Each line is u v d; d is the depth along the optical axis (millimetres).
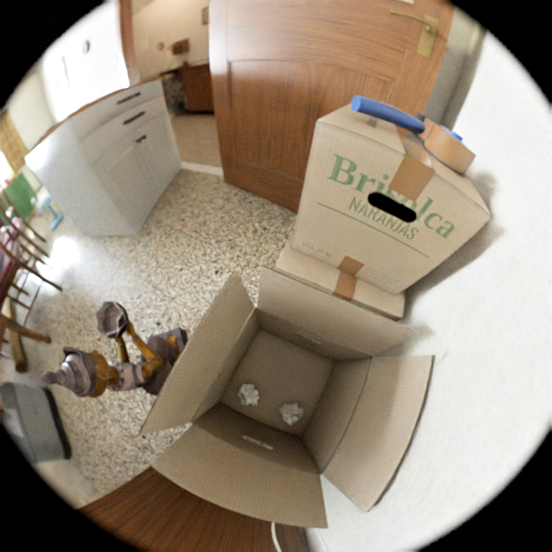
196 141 1541
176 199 1040
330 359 636
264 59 400
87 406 380
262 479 195
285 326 479
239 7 184
